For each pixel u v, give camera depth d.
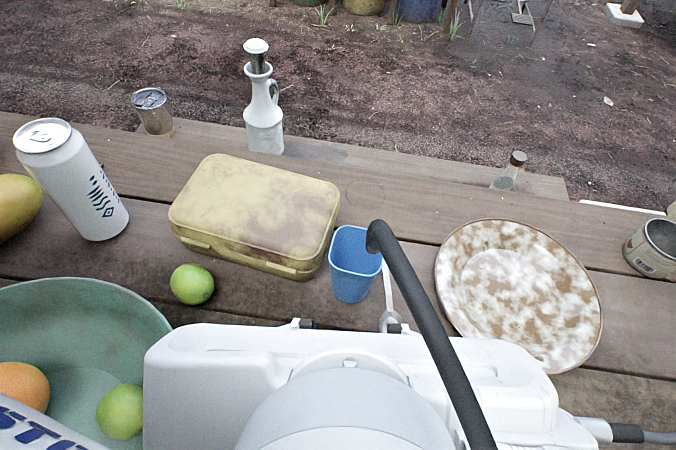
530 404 0.159
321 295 0.523
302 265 0.481
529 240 0.587
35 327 0.431
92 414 0.414
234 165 0.544
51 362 0.434
